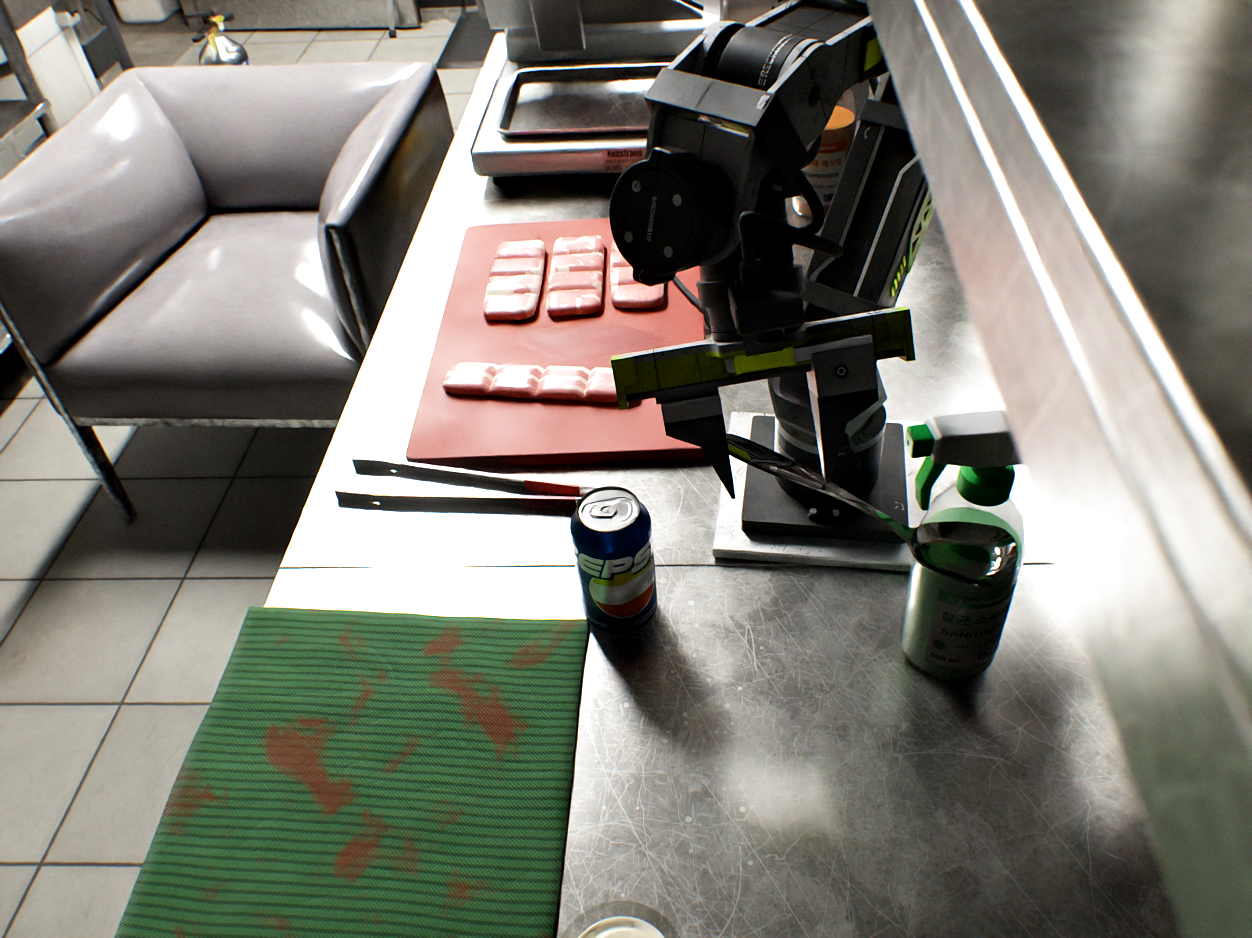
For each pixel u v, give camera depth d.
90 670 1.908
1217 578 0.081
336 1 4.279
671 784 0.721
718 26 0.572
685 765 0.731
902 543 0.859
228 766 0.751
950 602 0.707
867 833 0.686
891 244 0.751
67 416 1.982
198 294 1.936
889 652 0.793
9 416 2.500
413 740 0.756
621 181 0.553
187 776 0.746
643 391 0.630
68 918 1.561
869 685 0.772
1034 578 0.839
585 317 1.131
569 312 1.128
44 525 2.207
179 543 2.141
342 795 0.726
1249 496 0.079
